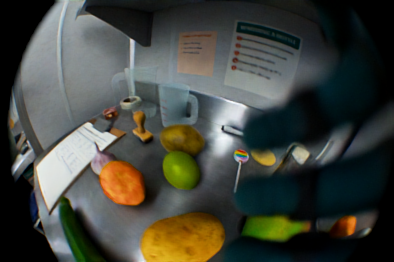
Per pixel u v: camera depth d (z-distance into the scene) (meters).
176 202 0.167
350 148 0.168
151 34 0.342
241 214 0.158
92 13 0.105
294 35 0.178
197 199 0.177
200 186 0.199
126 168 0.134
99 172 0.154
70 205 0.082
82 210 0.097
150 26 0.318
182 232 0.083
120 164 0.132
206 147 0.290
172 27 0.301
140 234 0.110
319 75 0.195
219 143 0.309
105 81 0.375
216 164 0.248
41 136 0.132
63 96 0.208
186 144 0.210
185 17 0.268
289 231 0.069
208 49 0.305
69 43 0.137
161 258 0.056
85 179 0.148
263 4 0.162
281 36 0.199
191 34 0.296
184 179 0.158
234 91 0.341
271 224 0.085
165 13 0.277
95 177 0.161
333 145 0.244
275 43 0.218
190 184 0.164
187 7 0.245
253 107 0.324
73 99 0.257
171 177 0.160
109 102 0.435
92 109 0.359
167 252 0.061
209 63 0.327
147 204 0.153
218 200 0.179
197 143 0.221
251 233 0.092
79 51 0.198
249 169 0.243
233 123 0.370
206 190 0.193
